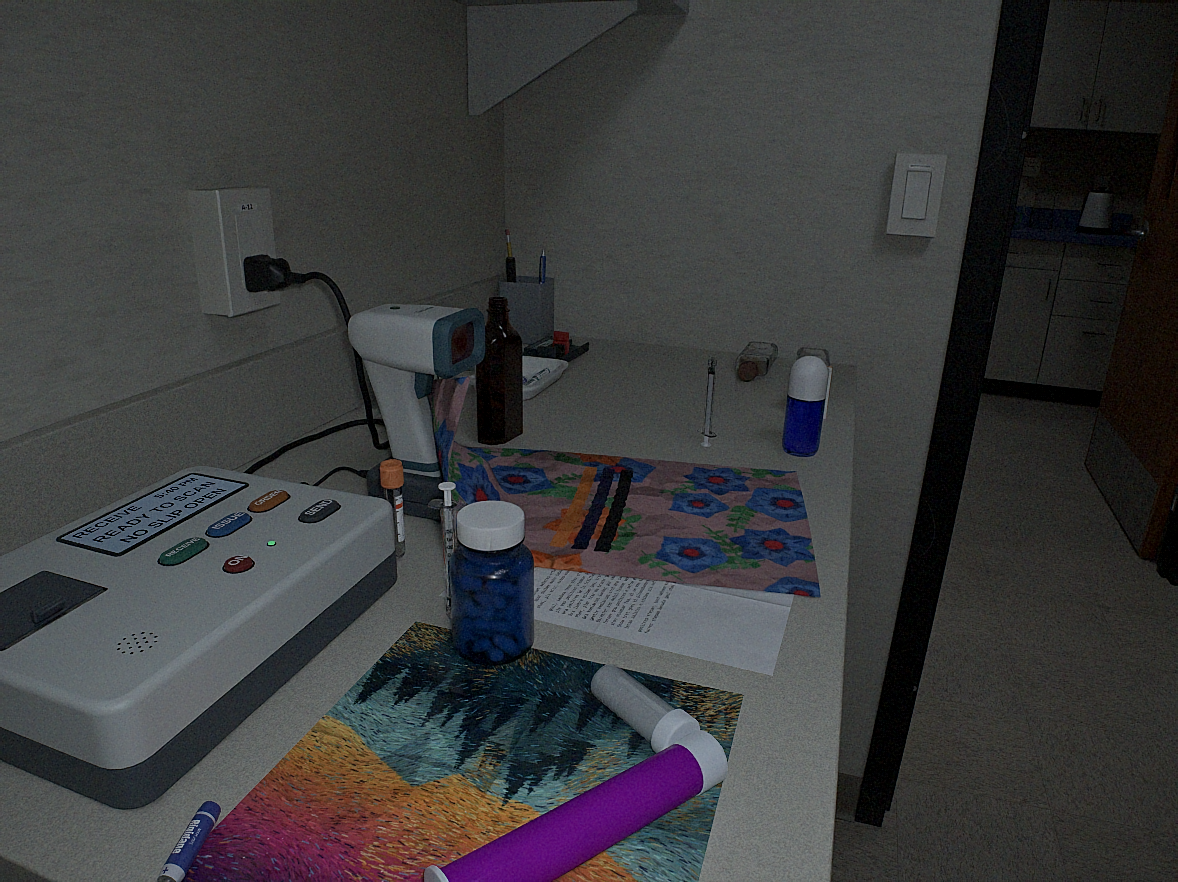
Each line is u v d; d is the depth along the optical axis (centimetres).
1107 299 390.7
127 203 62.9
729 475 78.0
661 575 59.2
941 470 122.1
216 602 42.6
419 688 46.2
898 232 111.3
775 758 41.5
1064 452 345.0
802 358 81.4
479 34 111.0
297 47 79.3
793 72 111.7
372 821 36.7
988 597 227.6
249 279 71.7
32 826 35.3
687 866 34.8
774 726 43.9
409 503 67.1
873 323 119.5
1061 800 153.2
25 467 55.3
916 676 139.9
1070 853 140.7
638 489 74.2
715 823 37.3
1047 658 199.2
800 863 35.1
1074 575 240.4
